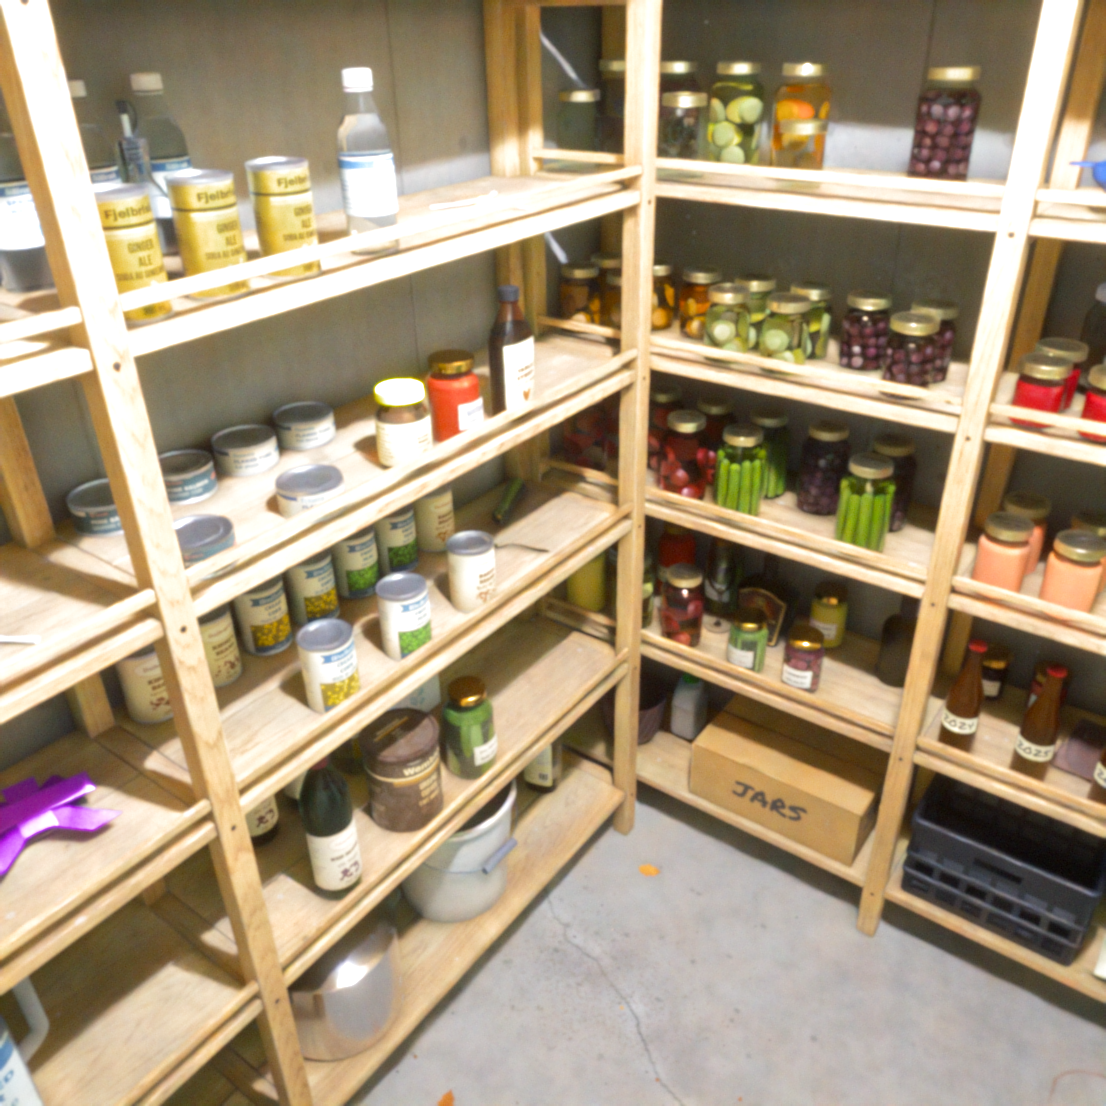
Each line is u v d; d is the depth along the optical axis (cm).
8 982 100.8
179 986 137.4
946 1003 187.5
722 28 174.6
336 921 146.6
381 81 146.6
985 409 142.9
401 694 141.4
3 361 86.2
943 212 135.8
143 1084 120.9
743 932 202.5
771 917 205.7
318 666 131.8
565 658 203.6
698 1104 171.4
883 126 165.3
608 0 145.3
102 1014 133.8
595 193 153.6
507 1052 180.5
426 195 155.0
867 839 205.8
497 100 164.1
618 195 151.7
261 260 100.9
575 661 202.7
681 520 186.2
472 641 152.5
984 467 179.0
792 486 196.0
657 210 197.3
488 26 159.2
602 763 247.9
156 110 119.8
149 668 131.1
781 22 168.2
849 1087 173.5
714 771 211.1
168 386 131.9
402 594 142.7
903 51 158.8
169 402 132.8
